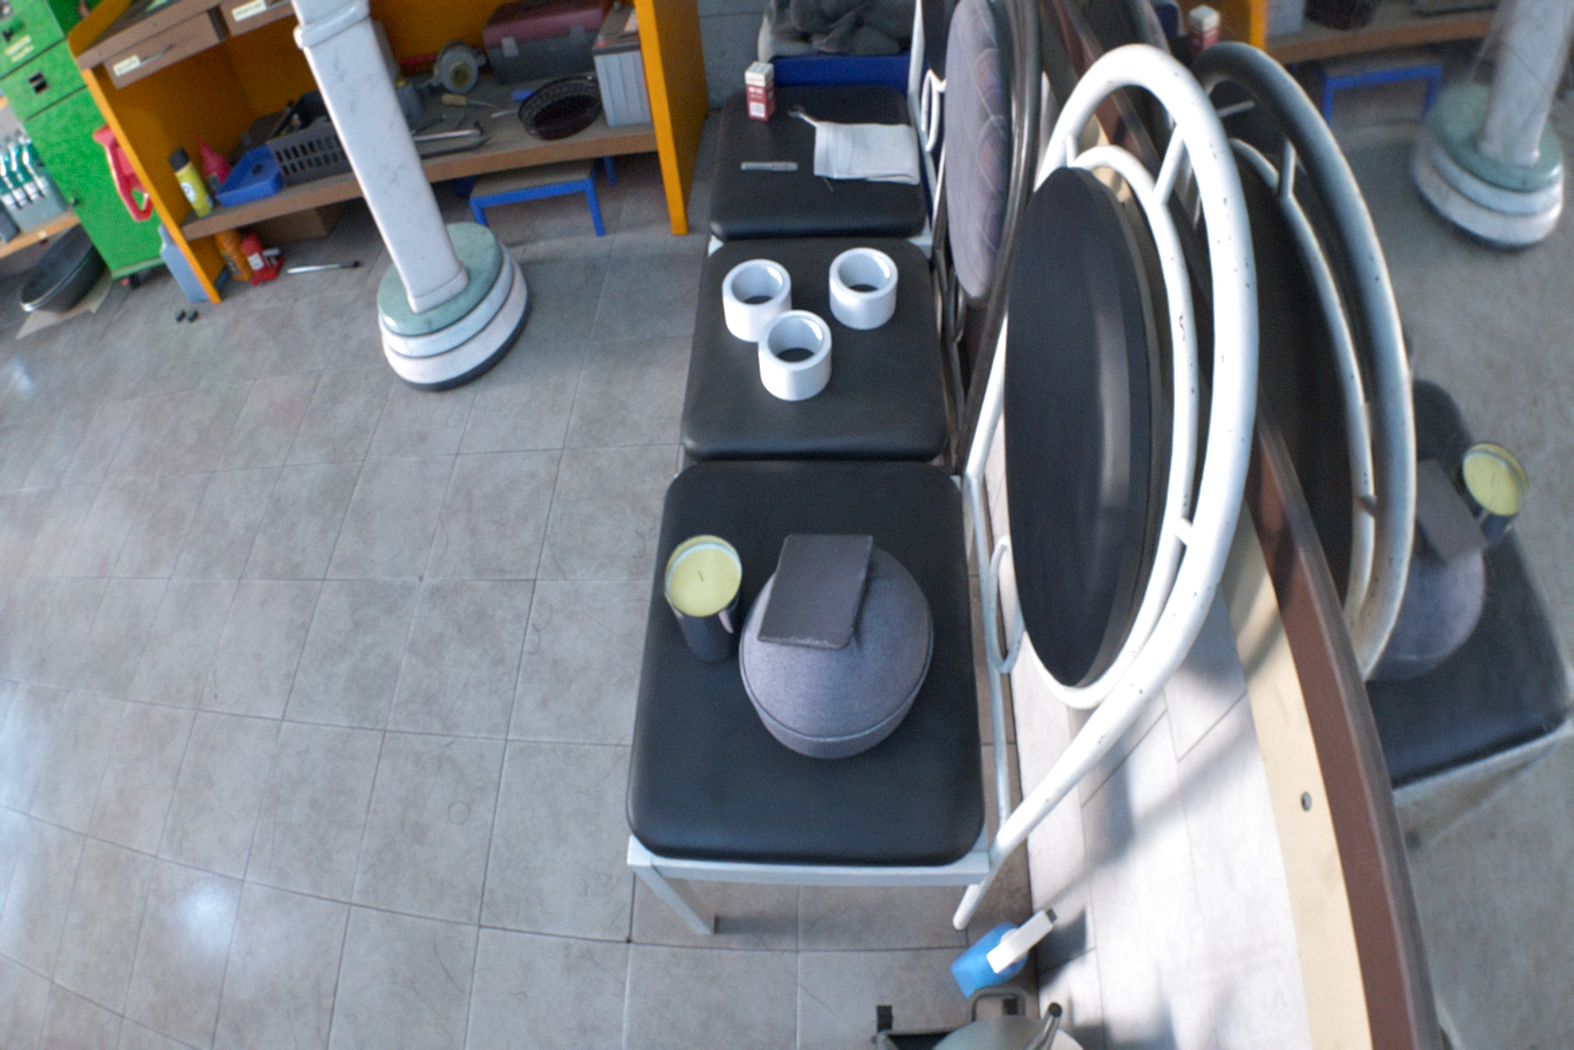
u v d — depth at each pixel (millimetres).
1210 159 323
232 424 1728
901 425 955
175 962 1051
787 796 720
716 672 788
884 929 1104
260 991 1041
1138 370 383
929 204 1643
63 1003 981
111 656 1381
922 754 735
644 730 763
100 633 1414
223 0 1311
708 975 1079
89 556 1536
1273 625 385
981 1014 1031
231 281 2076
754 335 1030
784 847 701
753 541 866
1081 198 433
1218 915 528
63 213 2040
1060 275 458
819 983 1068
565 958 1093
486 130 1832
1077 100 505
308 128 1687
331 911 1120
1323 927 316
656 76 1605
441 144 1821
